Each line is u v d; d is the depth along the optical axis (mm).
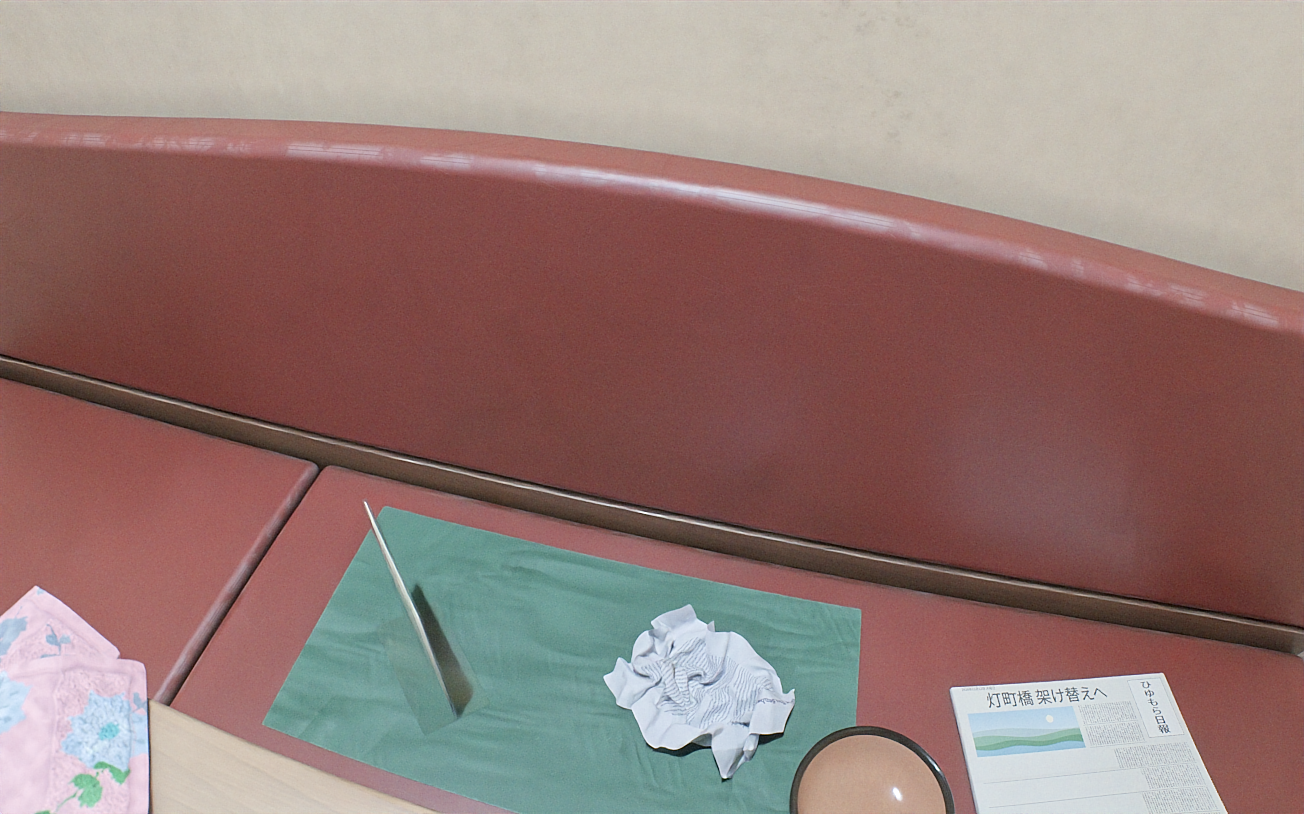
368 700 649
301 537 784
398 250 632
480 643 704
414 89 606
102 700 327
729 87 547
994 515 679
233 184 620
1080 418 578
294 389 802
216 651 670
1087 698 660
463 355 701
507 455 787
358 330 712
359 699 649
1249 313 473
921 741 640
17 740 294
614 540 807
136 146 614
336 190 601
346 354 740
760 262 559
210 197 636
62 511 781
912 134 535
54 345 878
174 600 708
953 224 514
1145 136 479
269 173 603
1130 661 698
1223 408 529
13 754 289
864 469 679
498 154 562
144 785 309
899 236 516
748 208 532
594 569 776
